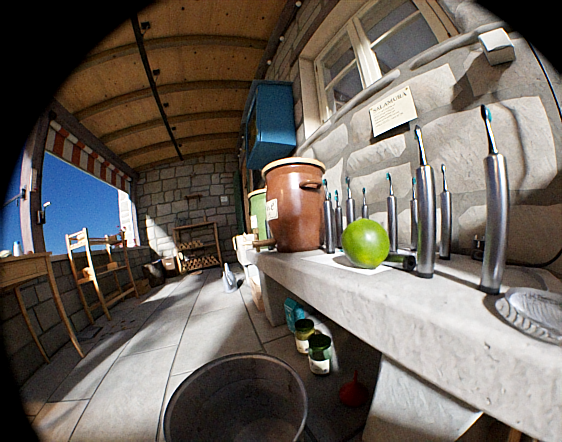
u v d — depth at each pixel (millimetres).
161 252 2792
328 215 380
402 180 418
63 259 511
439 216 360
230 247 3629
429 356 106
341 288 195
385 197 499
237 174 2843
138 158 1708
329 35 397
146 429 252
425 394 151
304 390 251
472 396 72
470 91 151
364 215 472
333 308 220
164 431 140
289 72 720
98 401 244
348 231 216
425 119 286
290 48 597
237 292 1583
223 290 1680
